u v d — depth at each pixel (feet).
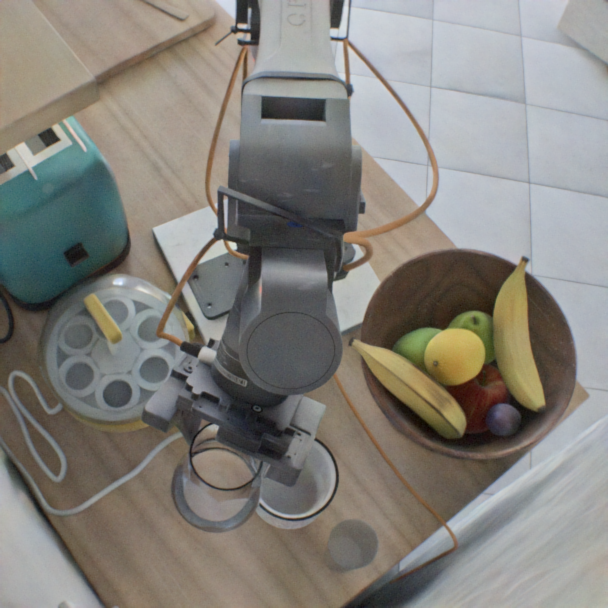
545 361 2.773
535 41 7.839
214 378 1.710
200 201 3.234
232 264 3.006
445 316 2.966
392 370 2.471
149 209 3.206
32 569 1.748
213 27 3.685
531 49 7.779
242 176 1.454
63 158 2.569
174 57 3.586
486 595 1.471
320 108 1.549
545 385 2.733
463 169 7.019
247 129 1.471
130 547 2.606
